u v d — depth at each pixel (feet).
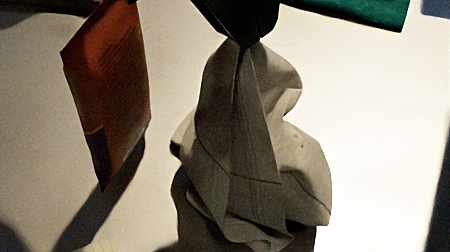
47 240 1.908
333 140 2.076
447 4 2.343
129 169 2.020
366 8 2.275
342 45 2.252
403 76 2.194
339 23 2.297
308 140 1.750
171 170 2.020
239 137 1.659
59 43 2.243
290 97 1.737
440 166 2.036
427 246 1.912
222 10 1.351
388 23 2.270
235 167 1.720
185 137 1.894
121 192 1.983
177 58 2.219
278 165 1.660
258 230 1.868
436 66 2.215
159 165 2.027
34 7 2.316
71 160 2.032
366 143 2.072
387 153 2.056
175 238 1.915
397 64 2.217
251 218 1.816
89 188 1.988
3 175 2.005
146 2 2.332
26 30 2.267
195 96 2.148
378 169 2.029
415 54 2.237
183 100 2.140
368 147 2.065
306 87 2.169
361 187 1.999
